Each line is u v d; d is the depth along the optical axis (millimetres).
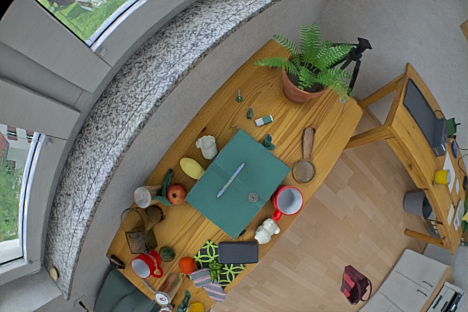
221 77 536
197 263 553
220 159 478
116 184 405
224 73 531
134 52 312
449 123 500
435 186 558
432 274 687
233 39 409
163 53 312
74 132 293
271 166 477
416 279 835
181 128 559
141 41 303
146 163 498
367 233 1281
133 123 306
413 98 563
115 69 299
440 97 537
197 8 317
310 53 411
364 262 1270
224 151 479
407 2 280
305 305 1261
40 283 222
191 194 476
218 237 560
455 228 529
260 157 478
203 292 552
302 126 571
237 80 578
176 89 386
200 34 313
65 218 300
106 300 567
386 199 1290
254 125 572
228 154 479
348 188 1297
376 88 1024
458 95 379
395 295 941
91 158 305
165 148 552
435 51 361
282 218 561
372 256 1271
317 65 429
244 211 473
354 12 618
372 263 1268
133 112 307
